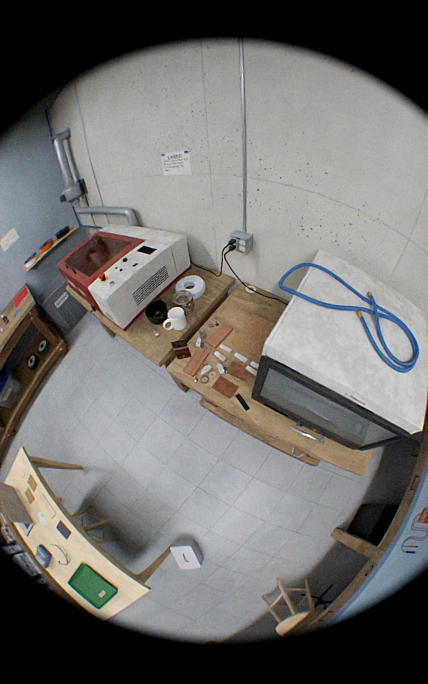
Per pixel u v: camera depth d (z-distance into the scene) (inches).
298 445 30.29
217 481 52.54
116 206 51.86
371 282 24.79
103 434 59.81
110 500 46.14
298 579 26.59
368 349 18.98
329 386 18.78
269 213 32.49
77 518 38.52
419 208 13.77
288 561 32.78
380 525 28.95
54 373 72.60
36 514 18.14
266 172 25.55
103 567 14.71
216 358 39.69
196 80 11.14
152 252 41.08
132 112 19.30
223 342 41.46
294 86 8.64
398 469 44.70
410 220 16.43
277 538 39.38
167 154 29.36
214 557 36.00
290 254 37.32
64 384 69.84
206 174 31.10
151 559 33.65
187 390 68.31
